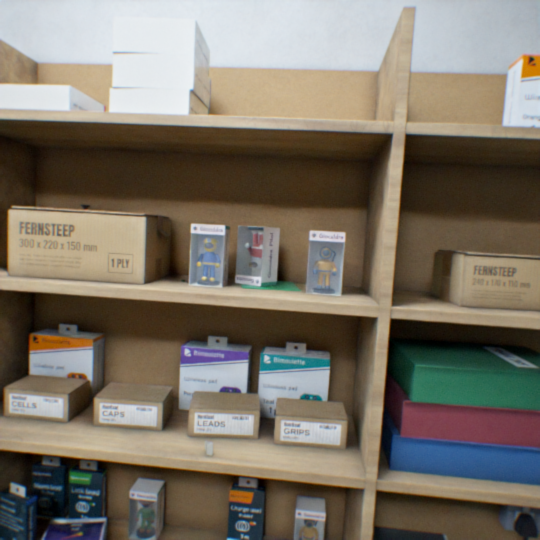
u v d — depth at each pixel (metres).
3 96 1.035
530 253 1.188
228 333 1.284
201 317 1.288
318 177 1.225
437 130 0.867
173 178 1.263
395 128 0.872
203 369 1.218
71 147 1.264
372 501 0.936
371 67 1.200
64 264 1.021
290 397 1.201
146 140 1.094
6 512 1.185
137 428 1.098
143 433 1.079
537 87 0.948
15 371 1.265
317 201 1.230
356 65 1.203
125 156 1.271
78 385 1.163
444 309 0.910
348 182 1.218
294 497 1.304
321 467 0.969
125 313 1.309
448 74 1.172
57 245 1.018
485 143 0.912
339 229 1.230
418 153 1.058
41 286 0.970
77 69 1.265
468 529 1.262
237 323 1.279
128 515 1.359
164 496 1.343
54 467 1.326
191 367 1.221
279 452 1.025
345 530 1.233
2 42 1.129
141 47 0.993
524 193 1.177
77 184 1.291
